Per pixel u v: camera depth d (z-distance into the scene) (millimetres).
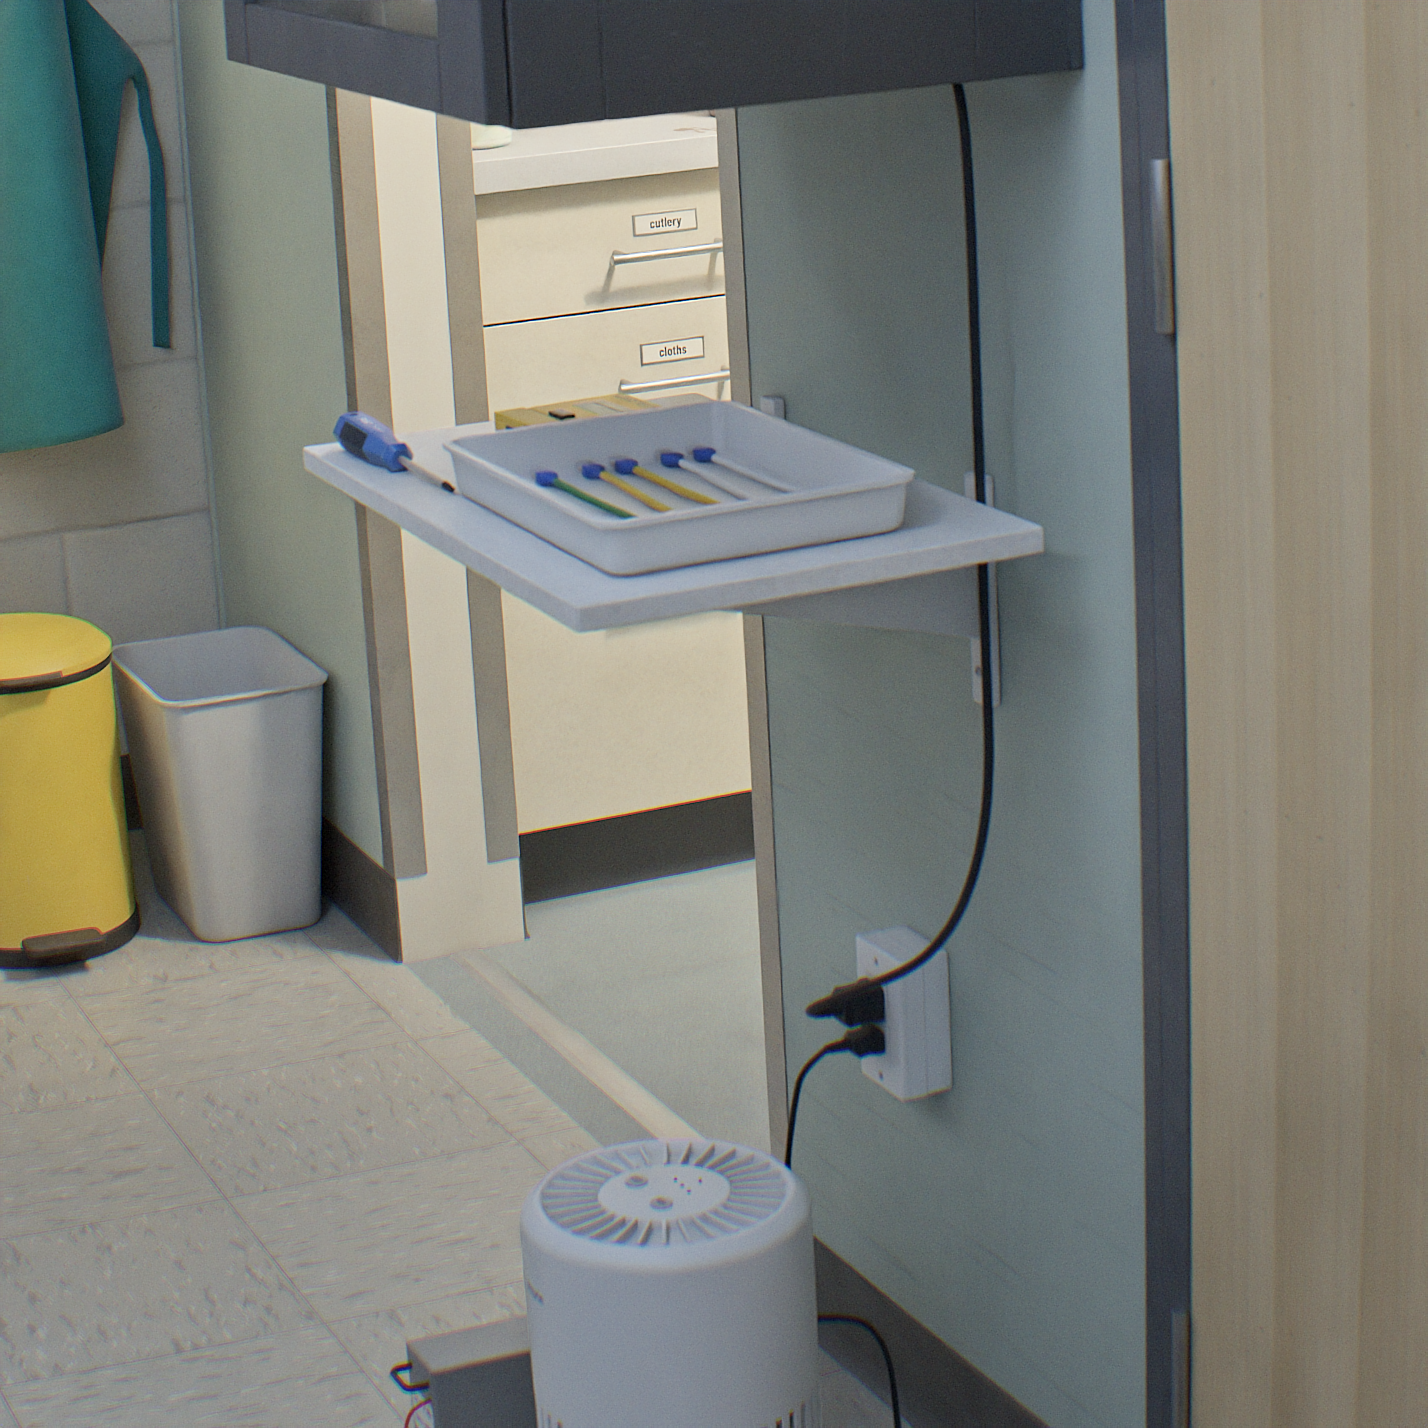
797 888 2758
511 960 3779
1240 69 2021
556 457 2445
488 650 3798
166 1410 2706
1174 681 2153
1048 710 2337
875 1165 2667
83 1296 2933
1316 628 1996
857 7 2140
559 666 3892
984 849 2356
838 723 2655
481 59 2043
